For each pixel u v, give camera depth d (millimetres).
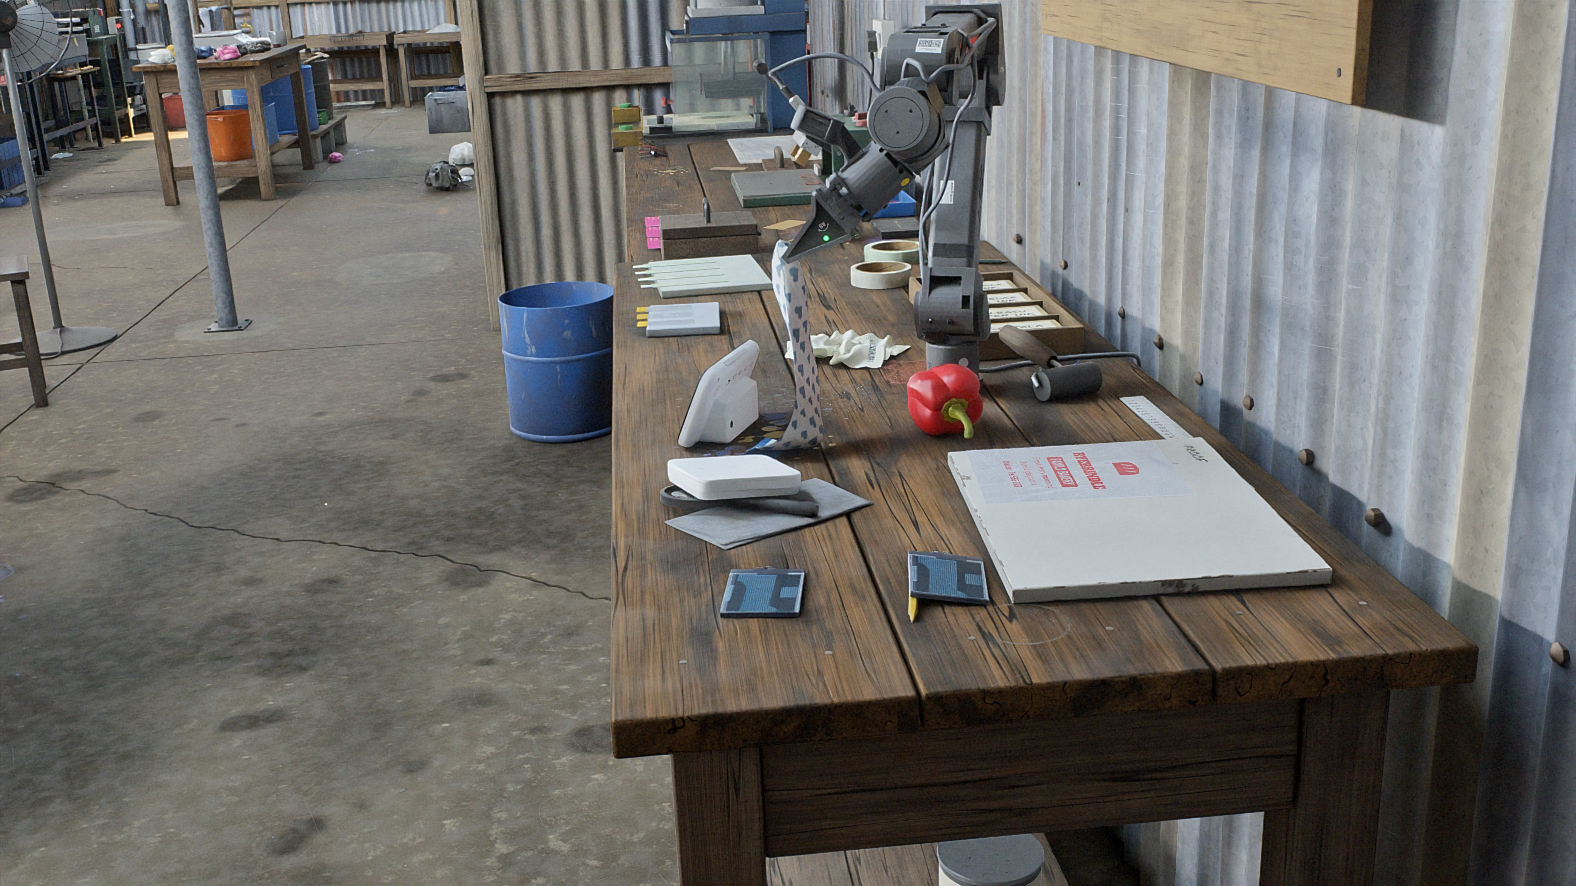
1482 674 1314
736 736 1091
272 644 3226
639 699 1108
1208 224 1822
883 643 1177
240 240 7765
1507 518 1263
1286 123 1616
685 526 1418
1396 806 1465
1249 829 1827
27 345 4948
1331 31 1326
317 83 10929
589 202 5664
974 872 1783
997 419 1691
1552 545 1193
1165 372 2029
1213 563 1257
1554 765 1190
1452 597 1326
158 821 2586
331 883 2393
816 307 2224
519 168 5611
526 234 5683
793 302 1585
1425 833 1405
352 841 2503
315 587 3505
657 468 1584
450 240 7517
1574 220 1123
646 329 2143
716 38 4510
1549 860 1211
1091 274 2308
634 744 1085
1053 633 1181
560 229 5699
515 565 3578
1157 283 2051
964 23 1632
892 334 2060
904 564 1320
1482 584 1295
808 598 1262
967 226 1738
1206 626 1182
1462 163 1271
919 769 1180
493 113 5539
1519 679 1239
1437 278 1315
